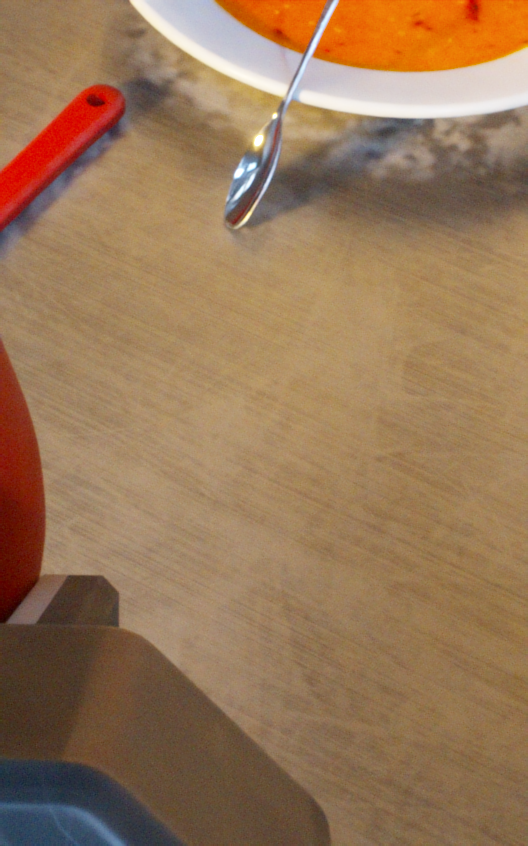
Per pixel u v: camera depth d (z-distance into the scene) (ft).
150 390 1.499
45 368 1.509
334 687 1.311
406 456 1.465
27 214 1.636
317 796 1.249
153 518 1.408
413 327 1.565
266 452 1.460
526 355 1.549
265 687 1.308
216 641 1.333
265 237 1.632
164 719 0.311
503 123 1.762
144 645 0.336
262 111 1.754
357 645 1.337
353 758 1.271
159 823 0.272
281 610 1.355
